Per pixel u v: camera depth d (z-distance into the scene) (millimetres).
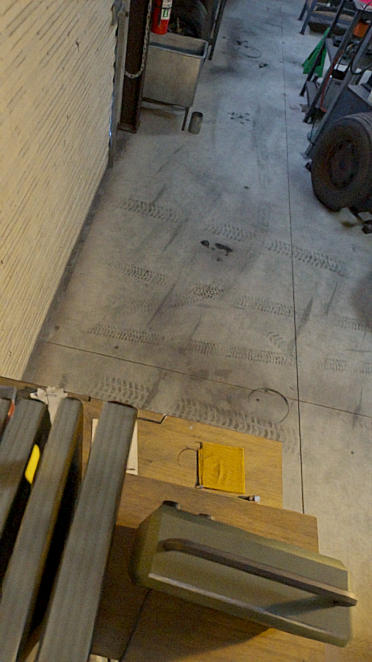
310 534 569
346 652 1536
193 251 2632
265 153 3388
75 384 2008
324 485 1881
